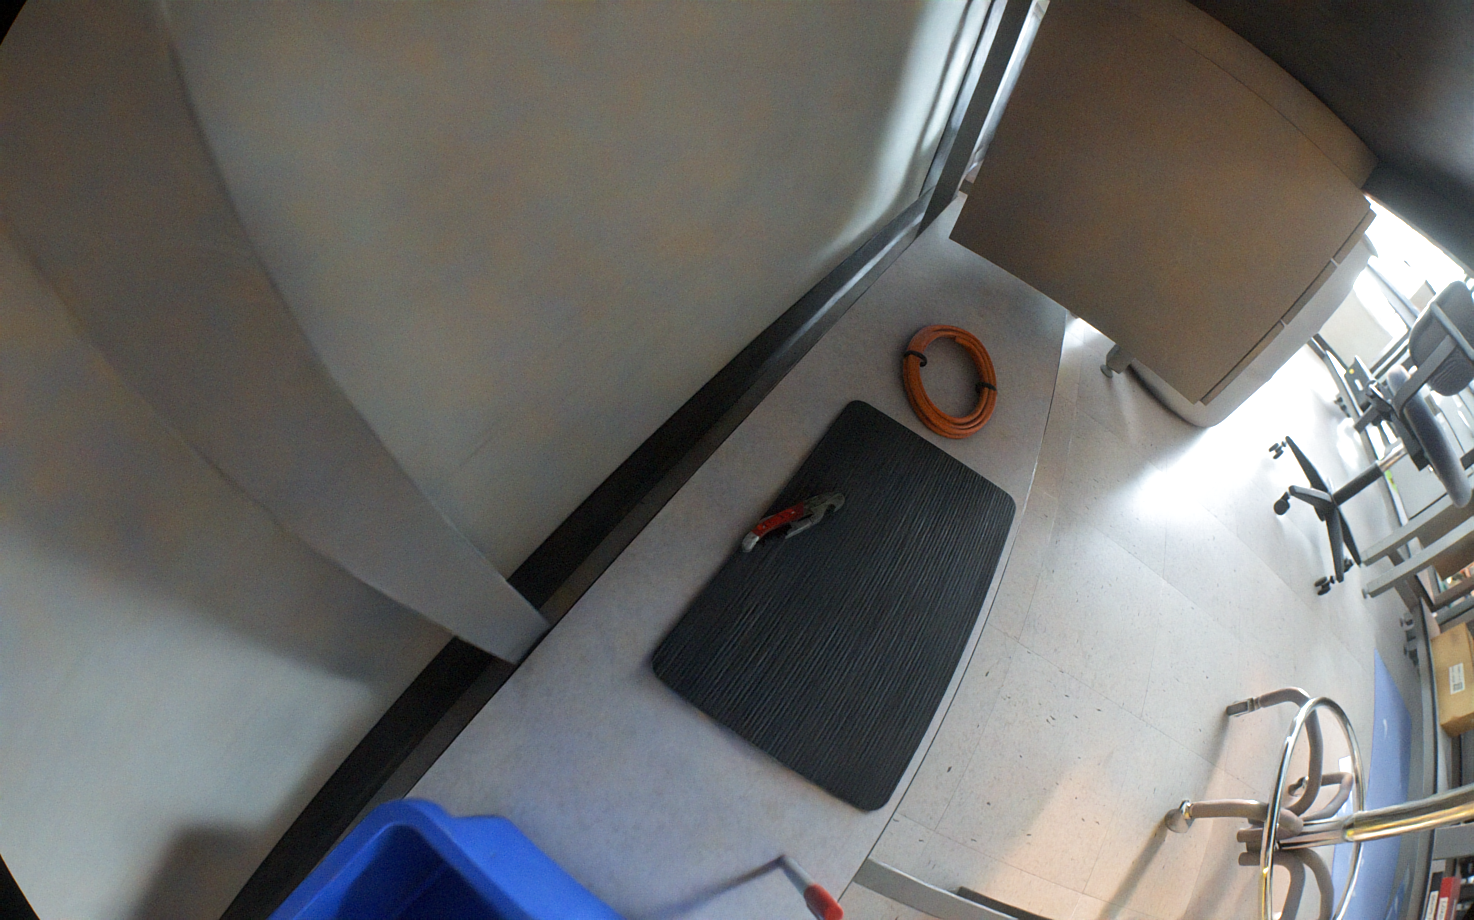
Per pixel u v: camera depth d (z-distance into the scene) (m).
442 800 0.268
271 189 0.115
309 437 0.111
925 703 0.369
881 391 0.575
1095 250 0.559
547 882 0.214
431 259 0.214
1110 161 0.461
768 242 0.574
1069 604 0.659
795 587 0.418
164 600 0.125
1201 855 0.395
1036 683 0.580
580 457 0.485
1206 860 0.387
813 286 0.836
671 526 0.439
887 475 0.501
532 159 0.231
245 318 0.076
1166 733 0.533
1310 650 0.633
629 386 0.493
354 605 0.278
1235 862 0.370
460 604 0.236
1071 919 0.367
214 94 0.070
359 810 0.356
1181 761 0.502
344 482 0.132
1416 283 0.763
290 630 0.224
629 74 0.243
